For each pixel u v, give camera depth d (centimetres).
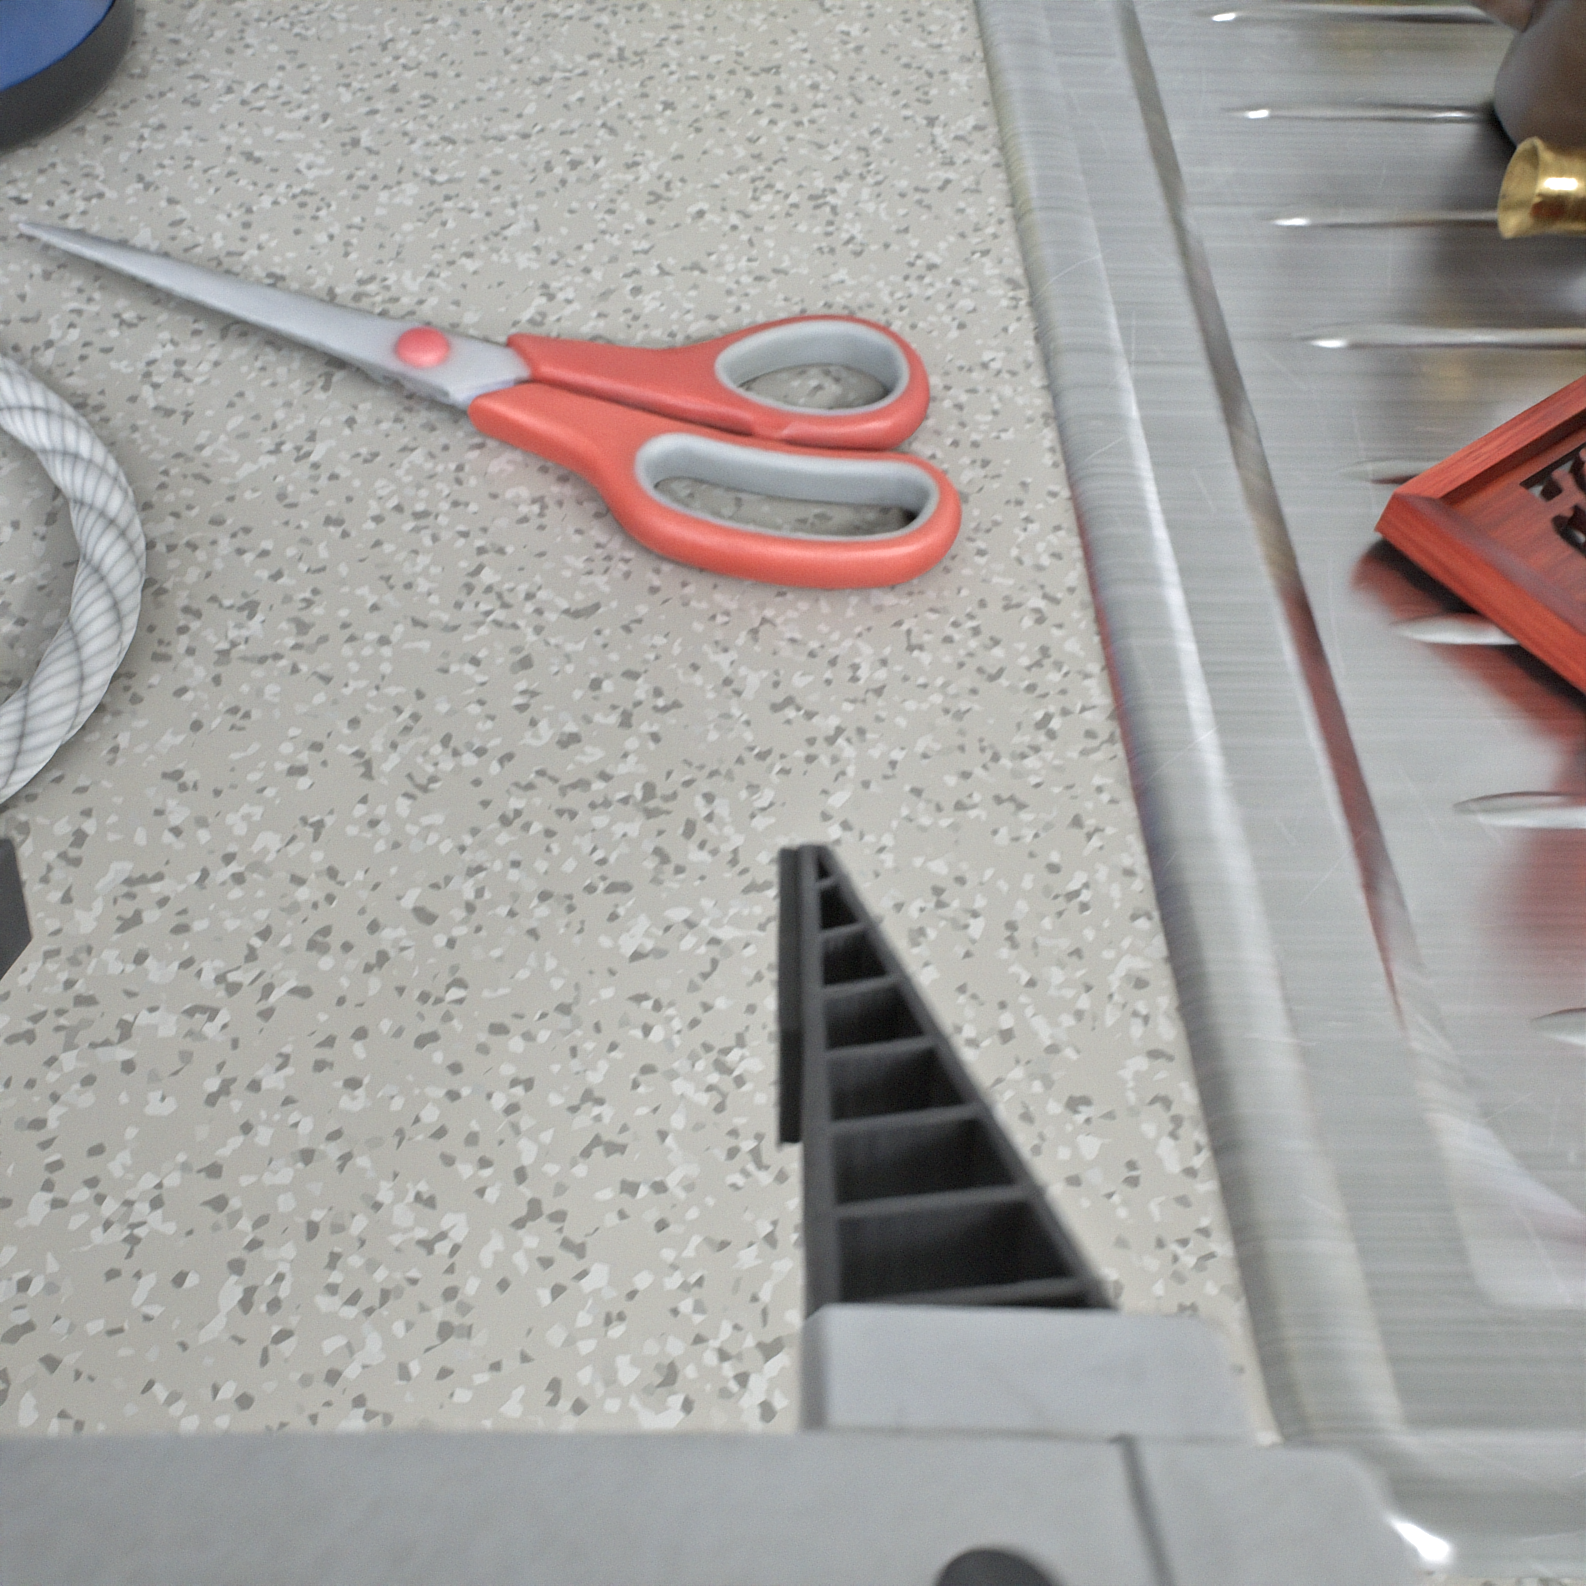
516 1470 8.1
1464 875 31.4
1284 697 32.8
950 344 38.6
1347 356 39.9
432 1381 24.3
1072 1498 8.0
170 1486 8.0
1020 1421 9.4
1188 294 39.9
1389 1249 26.3
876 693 32.4
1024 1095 27.6
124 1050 26.9
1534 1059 29.2
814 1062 13.0
